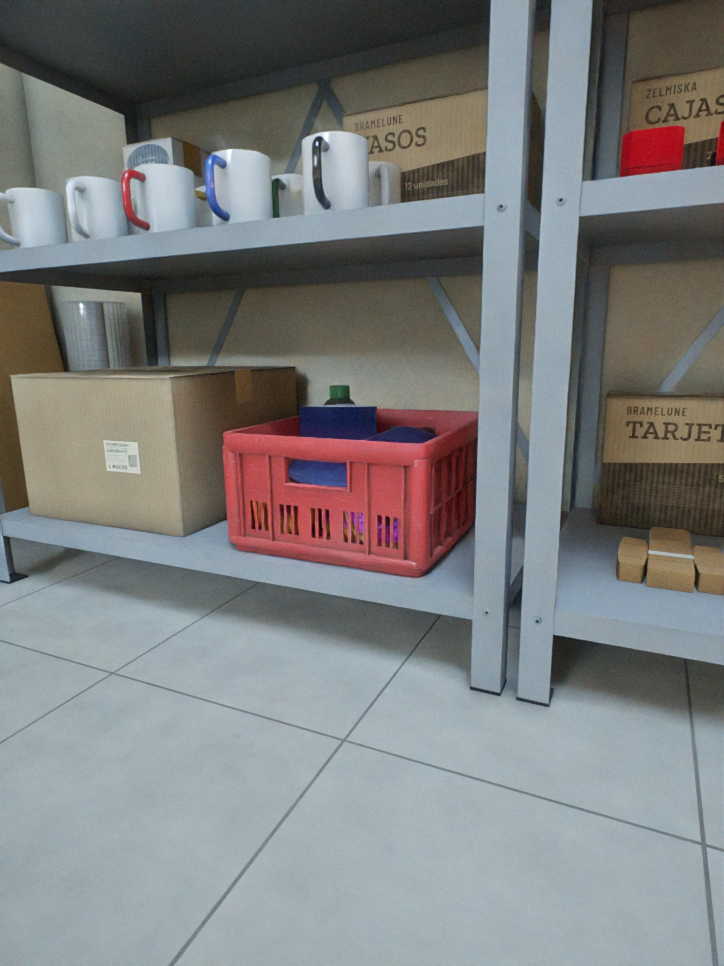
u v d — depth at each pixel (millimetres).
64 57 1059
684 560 737
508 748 620
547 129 566
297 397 1264
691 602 677
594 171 945
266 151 1176
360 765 599
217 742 637
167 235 777
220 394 984
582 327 986
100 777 588
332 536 796
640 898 452
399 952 415
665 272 937
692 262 919
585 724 657
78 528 989
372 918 440
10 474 1349
